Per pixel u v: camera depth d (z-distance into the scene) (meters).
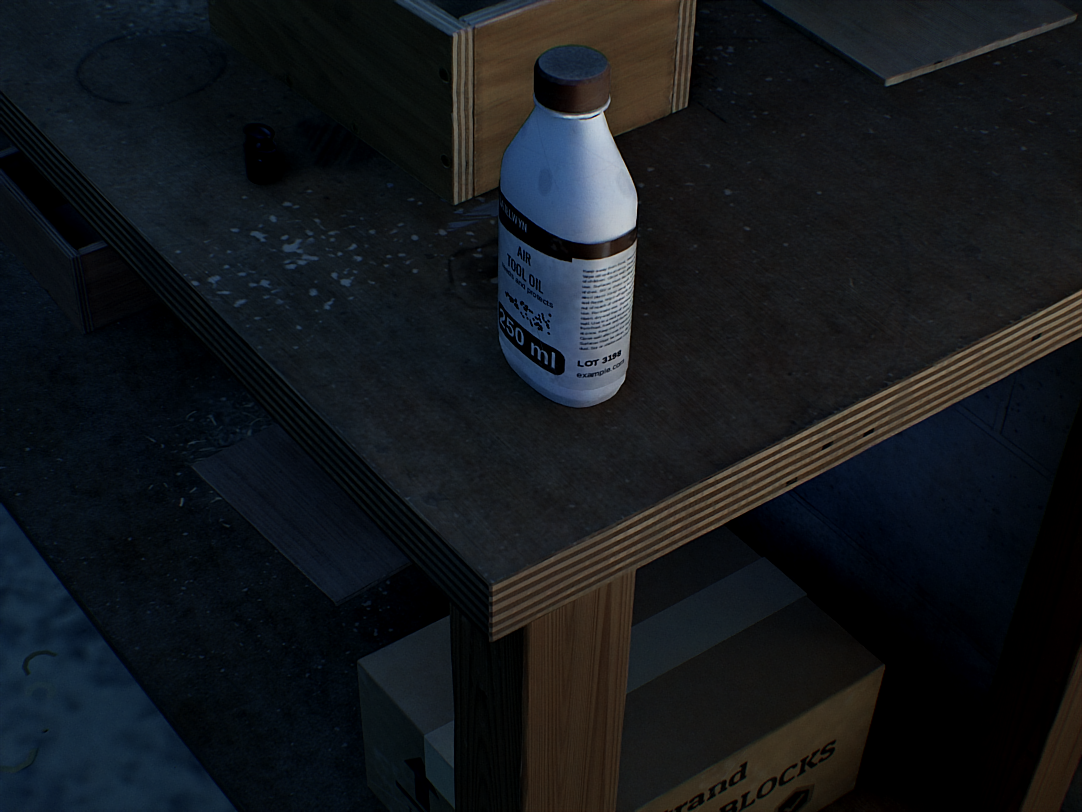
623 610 0.849
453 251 0.876
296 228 0.887
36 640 1.819
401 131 0.908
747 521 1.768
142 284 1.845
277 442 1.720
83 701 1.764
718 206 0.908
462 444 0.777
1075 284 0.871
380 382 0.805
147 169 0.922
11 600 1.858
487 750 0.910
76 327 1.846
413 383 0.805
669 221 0.898
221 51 1.008
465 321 0.837
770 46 1.025
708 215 0.902
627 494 0.758
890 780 1.454
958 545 1.517
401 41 0.870
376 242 0.880
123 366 1.804
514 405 0.796
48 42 1.014
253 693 1.505
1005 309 0.855
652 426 0.788
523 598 0.737
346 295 0.849
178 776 1.702
